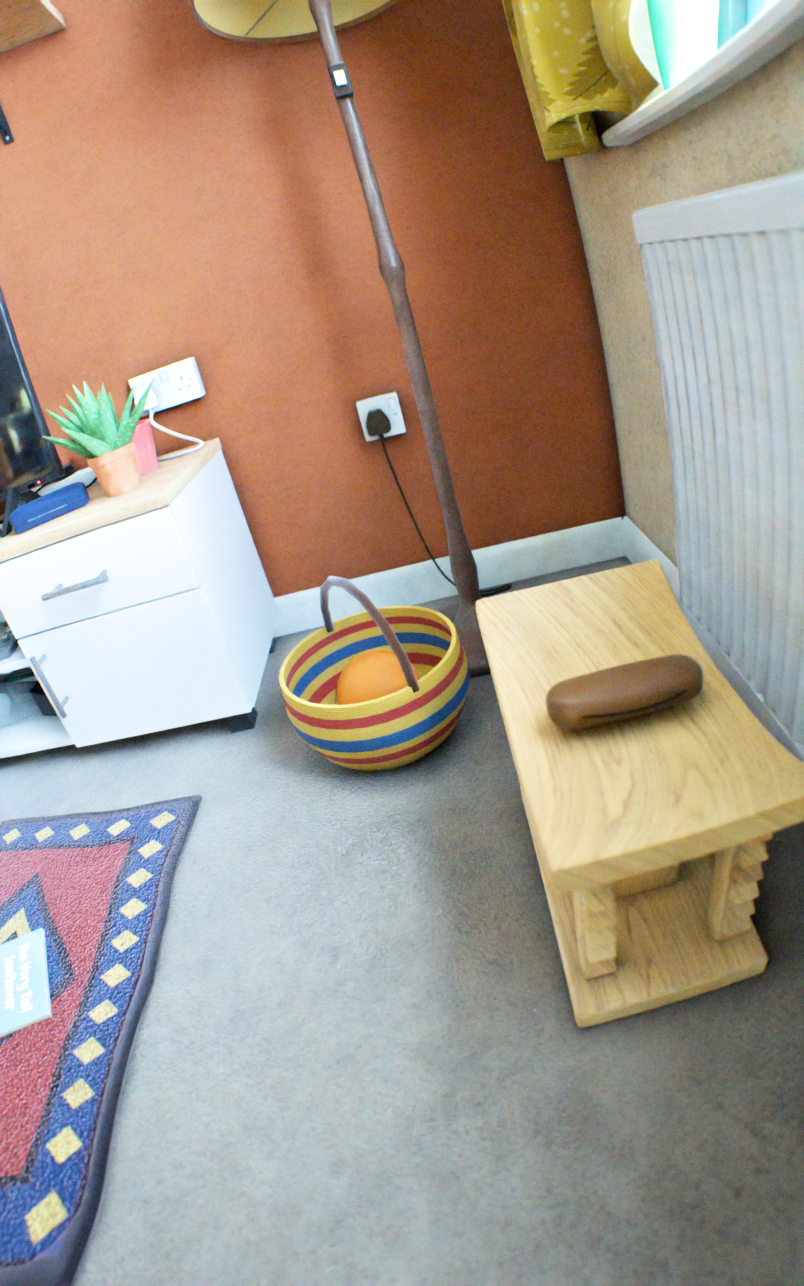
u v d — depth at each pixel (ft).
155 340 4.076
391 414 4.321
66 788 3.989
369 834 3.096
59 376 4.129
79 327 3.973
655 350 3.330
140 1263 1.489
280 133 3.437
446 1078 1.923
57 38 3.013
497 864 2.751
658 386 3.461
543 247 3.889
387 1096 1.901
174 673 3.767
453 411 4.436
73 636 3.619
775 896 2.176
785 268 1.435
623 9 1.755
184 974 2.539
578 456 4.619
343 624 3.925
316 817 3.284
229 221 3.718
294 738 3.935
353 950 2.516
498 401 4.411
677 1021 1.876
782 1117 1.464
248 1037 2.213
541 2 2.088
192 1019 2.320
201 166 3.507
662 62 2.078
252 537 4.821
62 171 3.409
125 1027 2.275
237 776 3.730
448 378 4.323
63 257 3.712
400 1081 1.947
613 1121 1.627
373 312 4.084
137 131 3.336
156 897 2.944
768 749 1.707
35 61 3.061
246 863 3.093
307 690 3.850
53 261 3.716
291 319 4.078
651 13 2.000
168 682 3.796
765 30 1.325
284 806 3.412
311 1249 1.457
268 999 2.366
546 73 2.243
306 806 3.375
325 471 4.607
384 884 2.800
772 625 2.159
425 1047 2.054
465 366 4.286
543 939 2.354
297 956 2.540
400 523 4.822
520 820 2.943
